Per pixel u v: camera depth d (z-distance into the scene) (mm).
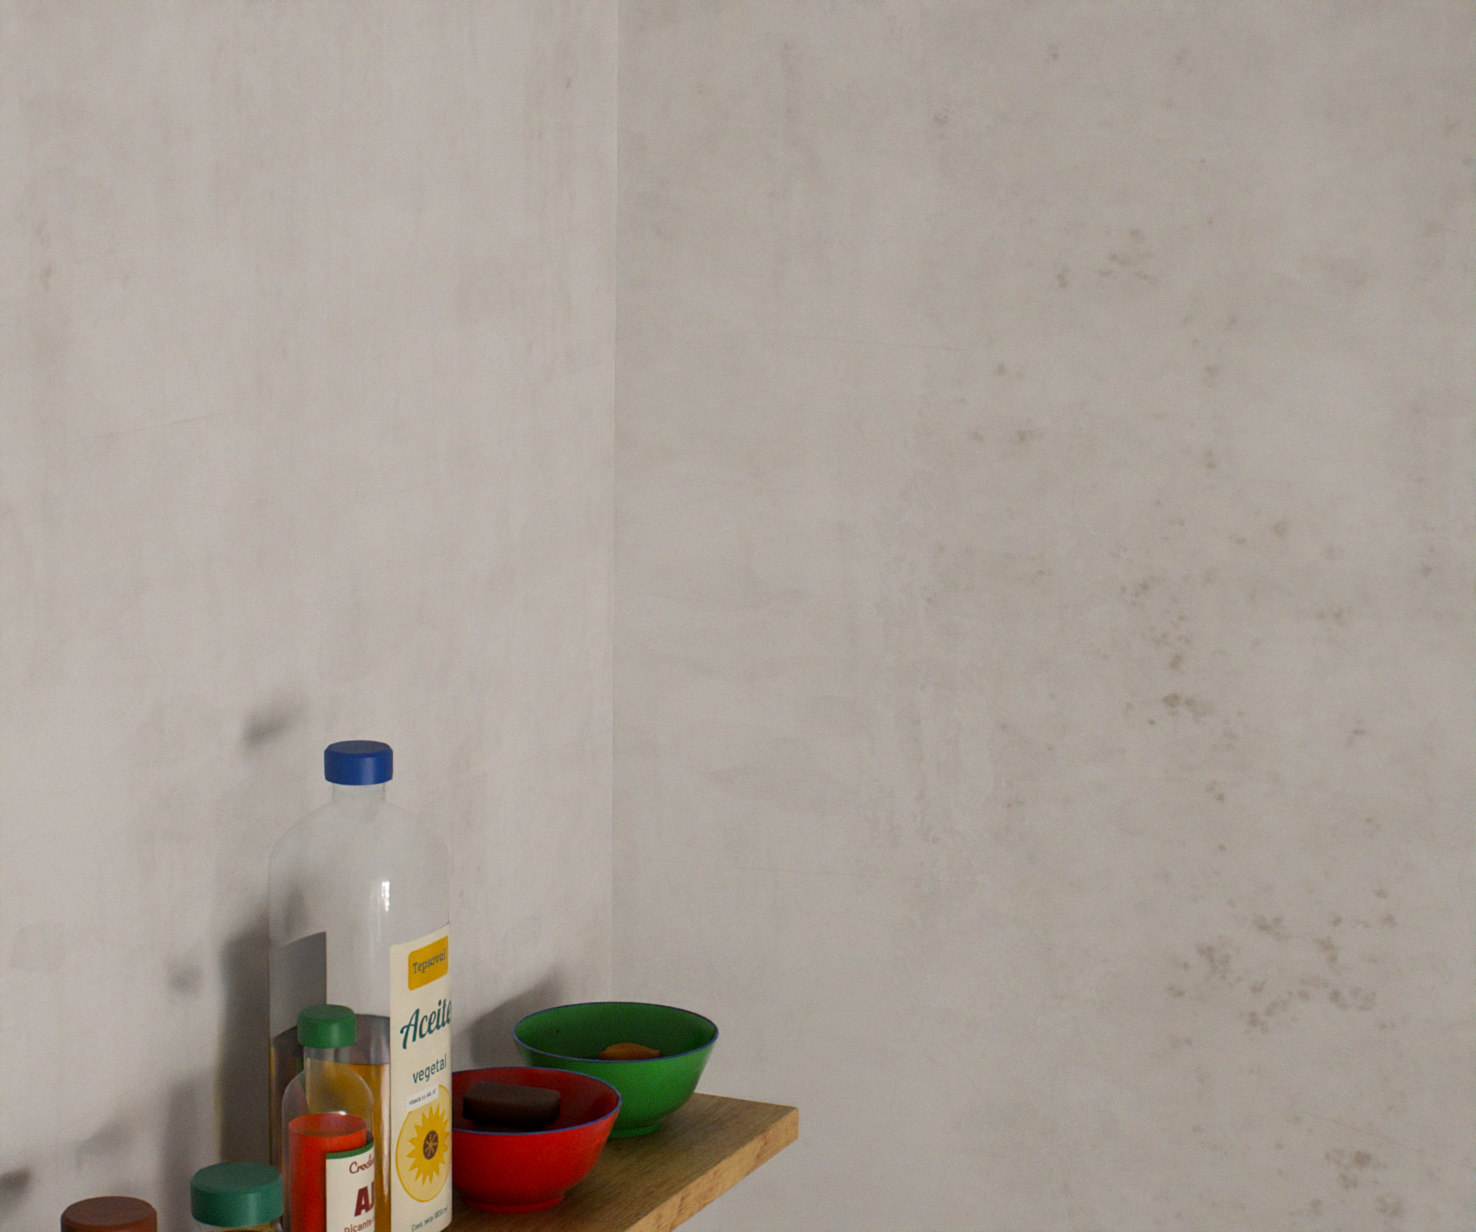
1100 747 2224
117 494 1815
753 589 2298
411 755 2112
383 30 2013
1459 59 2074
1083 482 2201
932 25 2193
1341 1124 2202
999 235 2198
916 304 2225
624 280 2299
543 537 2241
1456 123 2080
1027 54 2173
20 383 1733
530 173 2185
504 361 2175
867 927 2304
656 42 2265
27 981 1780
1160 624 2197
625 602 2334
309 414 1976
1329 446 2139
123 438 1816
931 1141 2310
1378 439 2127
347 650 2035
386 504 2061
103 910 1835
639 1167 2118
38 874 1781
